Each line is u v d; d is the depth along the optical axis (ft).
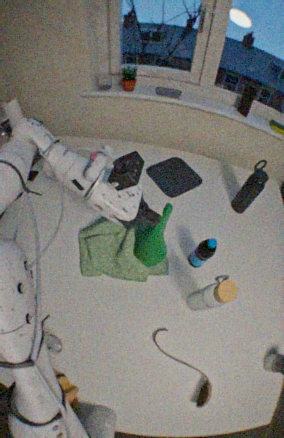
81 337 1.579
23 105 2.668
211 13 1.108
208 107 2.217
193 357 1.506
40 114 2.887
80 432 0.340
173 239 2.135
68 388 1.228
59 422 0.284
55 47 1.631
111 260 1.926
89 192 1.136
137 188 1.321
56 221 2.191
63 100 2.587
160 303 1.791
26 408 0.249
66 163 1.022
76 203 2.324
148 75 2.334
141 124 2.880
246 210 2.379
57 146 0.995
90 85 2.297
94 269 1.845
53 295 1.767
